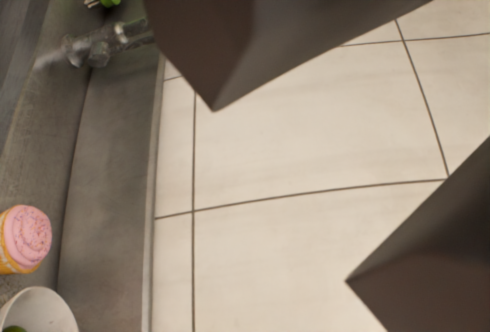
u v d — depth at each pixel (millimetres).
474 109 394
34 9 441
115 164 474
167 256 449
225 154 457
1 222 343
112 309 435
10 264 351
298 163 432
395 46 433
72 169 492
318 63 453
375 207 402
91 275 450
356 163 416
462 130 393
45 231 364
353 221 405
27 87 405
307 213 419
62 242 471
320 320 396
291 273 411
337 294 396
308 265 408
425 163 398
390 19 60
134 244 443
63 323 409
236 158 452
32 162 424
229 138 460
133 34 461
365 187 409
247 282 421
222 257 433
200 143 468
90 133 498
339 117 431
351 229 404
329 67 448
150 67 498
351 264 398
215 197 449
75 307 448
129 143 475
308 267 408
